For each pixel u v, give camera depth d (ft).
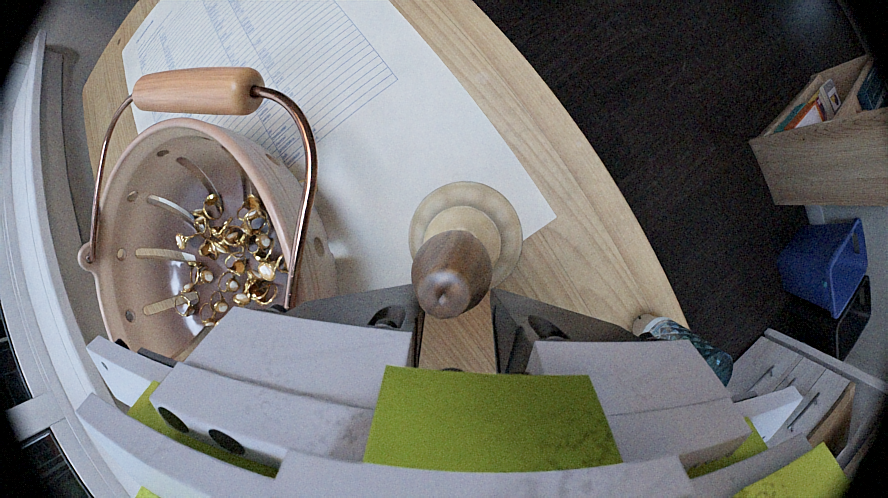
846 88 1.899
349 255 0.794
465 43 0.715
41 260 0.609
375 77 0.745
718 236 3.073
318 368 0.168
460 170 0.747
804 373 2.013
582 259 0.738
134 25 0.818
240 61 0.778
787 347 2.569
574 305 0.751
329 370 0.168
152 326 0.721
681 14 2.817
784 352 2.495
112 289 0.609
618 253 0.727
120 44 0.835
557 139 0.718
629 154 3.119
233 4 0.762
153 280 0.751
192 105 0.443
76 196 0.924
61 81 0.849
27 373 0.553
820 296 2.187
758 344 2.982
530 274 0.755
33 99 0.598
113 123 0.498
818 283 2.181
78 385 0.636
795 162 2.243
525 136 0.725
